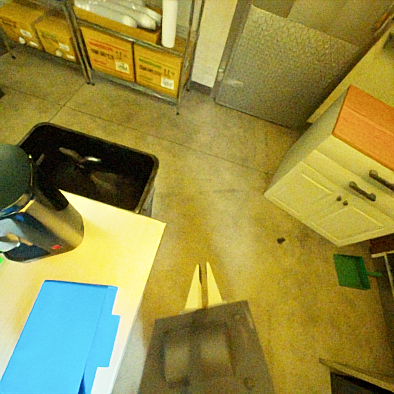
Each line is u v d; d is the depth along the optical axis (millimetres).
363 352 1314
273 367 1174
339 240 1603
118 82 2020
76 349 295
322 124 1373
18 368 277
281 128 2214
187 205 1544
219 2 1538
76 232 416
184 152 1779
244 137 2026
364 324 1400
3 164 257
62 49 1719
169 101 2045
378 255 1625
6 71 1790
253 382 133
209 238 1458
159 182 1587
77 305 320
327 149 1137
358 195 1231
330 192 1330
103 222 487
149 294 1216
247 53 1693
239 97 2048
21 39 1716
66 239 388
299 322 1318
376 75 1697
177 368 146
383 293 1503
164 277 1277
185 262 1346
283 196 1595
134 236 487
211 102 2174
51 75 1878
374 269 1619
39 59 1942
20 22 1609
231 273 1375
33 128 768
